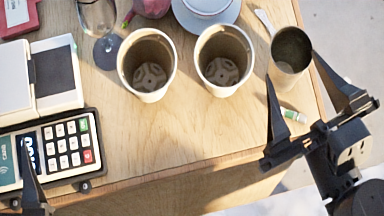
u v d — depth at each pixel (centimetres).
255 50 95.5
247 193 134.2
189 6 90.6
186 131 92.0
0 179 87.0
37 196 65.3
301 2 196.5
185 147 91.4
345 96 68.5
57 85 88.8
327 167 66.7
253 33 96.2
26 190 65.9
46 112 89.1
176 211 132.4
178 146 91.4
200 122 92.4
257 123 92.4
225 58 94.9
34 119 90.5
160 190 104.6
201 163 90.7
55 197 89.2
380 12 196.1
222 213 92.9
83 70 94.4
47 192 89.4
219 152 91.2
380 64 191.2
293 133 92.1
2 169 87.4
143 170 90.4
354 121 60.6
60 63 89.7
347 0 197.0
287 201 93.4
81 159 87.9
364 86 189.2
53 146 88.1
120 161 90.7
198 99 93.3
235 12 95.8
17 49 87.9
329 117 186.5
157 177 90.1
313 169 68.2
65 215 105.1
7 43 88.2
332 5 196.4
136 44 89.0
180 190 109.5
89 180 89.9
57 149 88.3
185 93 93.6
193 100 93.3
